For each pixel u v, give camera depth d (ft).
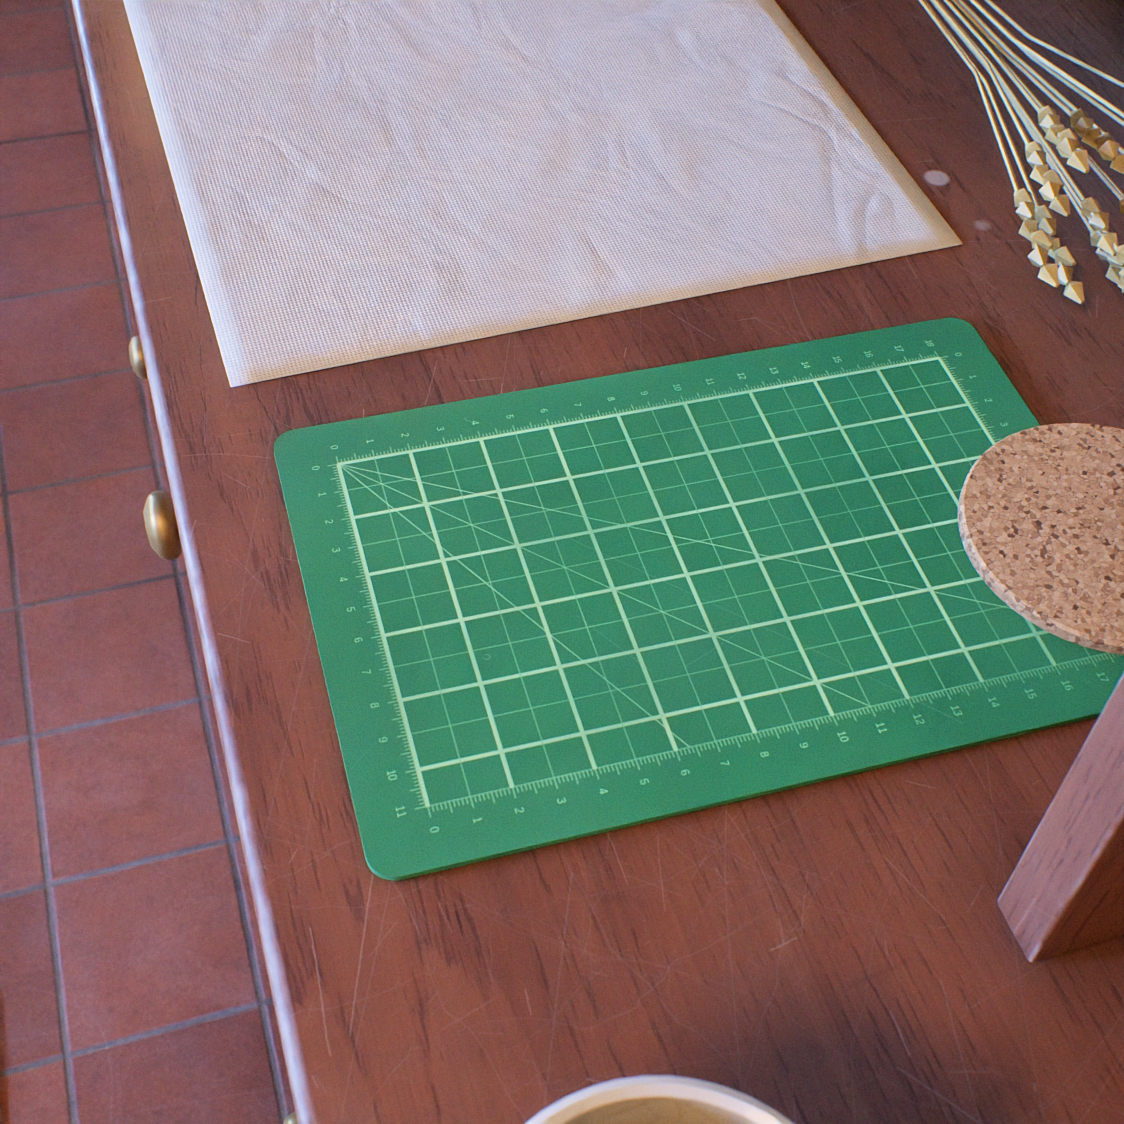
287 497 1.695
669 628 1.596
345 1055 1.299
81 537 5.406
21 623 5.154
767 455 1.763
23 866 4.574
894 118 2.221
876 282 1.981
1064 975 1.369
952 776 1.500
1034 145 1.958
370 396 1.813
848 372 1.858
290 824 1.440
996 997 1.353
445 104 2.201
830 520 1.702
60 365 5.965
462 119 2.178
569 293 1.942
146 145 2.116
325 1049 1.302
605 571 1.643
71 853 4.607
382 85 2.226
